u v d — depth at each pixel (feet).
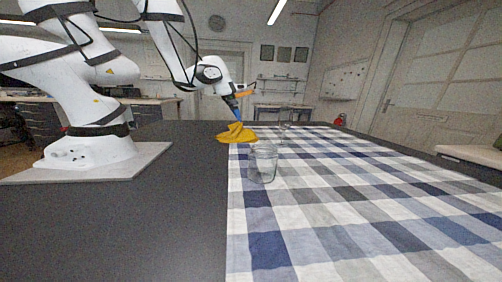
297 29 8.935
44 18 1.002
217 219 0.855
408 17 4.570
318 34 8.871
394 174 1.417
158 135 2.389
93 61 1.144
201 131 2.712
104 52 1.225
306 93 10.203
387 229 0.824
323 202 1.015
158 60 8.709
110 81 1.330
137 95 8.439
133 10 7.796
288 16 8.642
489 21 3.416
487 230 0.839
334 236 0.773
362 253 0.694
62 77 1.039
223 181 1.220
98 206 0.920
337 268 0.630
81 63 1.100
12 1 7.188
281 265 0.634
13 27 7.532
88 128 1.240
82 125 1.233
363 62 5.757
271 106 8.714
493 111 3.349
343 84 6.772
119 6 7.678
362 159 1.731
